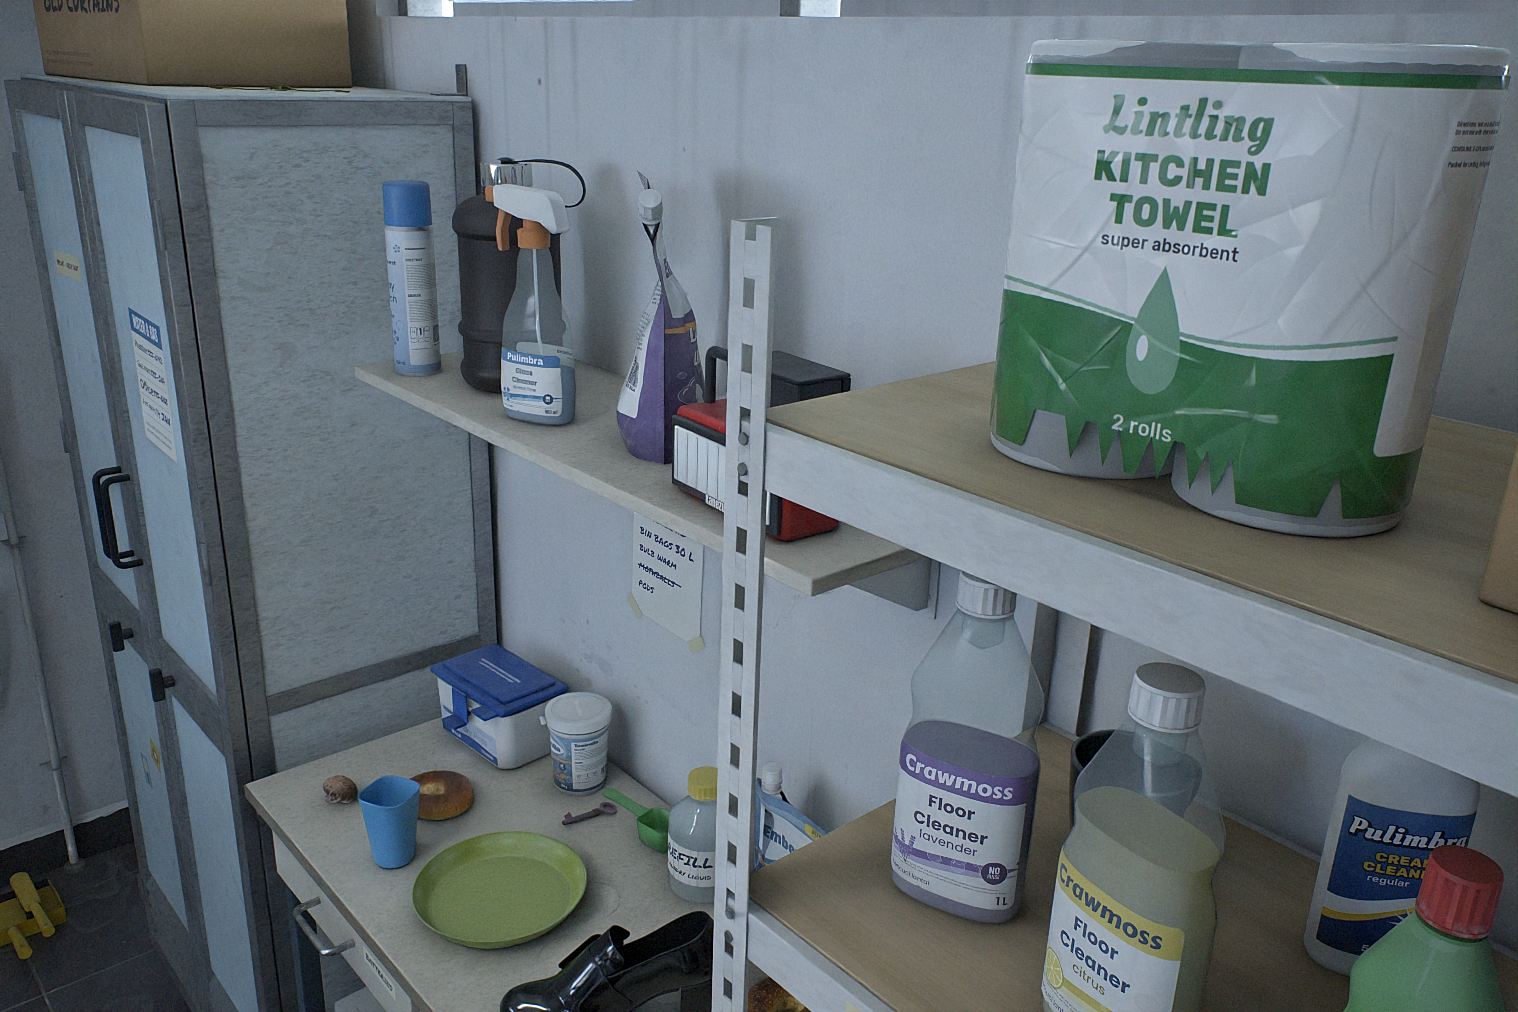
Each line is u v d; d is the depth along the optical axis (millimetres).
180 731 1981
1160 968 692
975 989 804
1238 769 1016
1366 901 804
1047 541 602
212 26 1689
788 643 1434
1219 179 575
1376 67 522
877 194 1186
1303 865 942
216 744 1795
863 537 1068
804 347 1309
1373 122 528
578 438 1314
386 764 1755
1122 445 642
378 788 1545
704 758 1619
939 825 852
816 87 1218
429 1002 1322
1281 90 546
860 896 889
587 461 1241
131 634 2049
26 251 2450
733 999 906
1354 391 566
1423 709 481
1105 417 644
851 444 716
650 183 1453
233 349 1581
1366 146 531
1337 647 502
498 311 1428
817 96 1220
